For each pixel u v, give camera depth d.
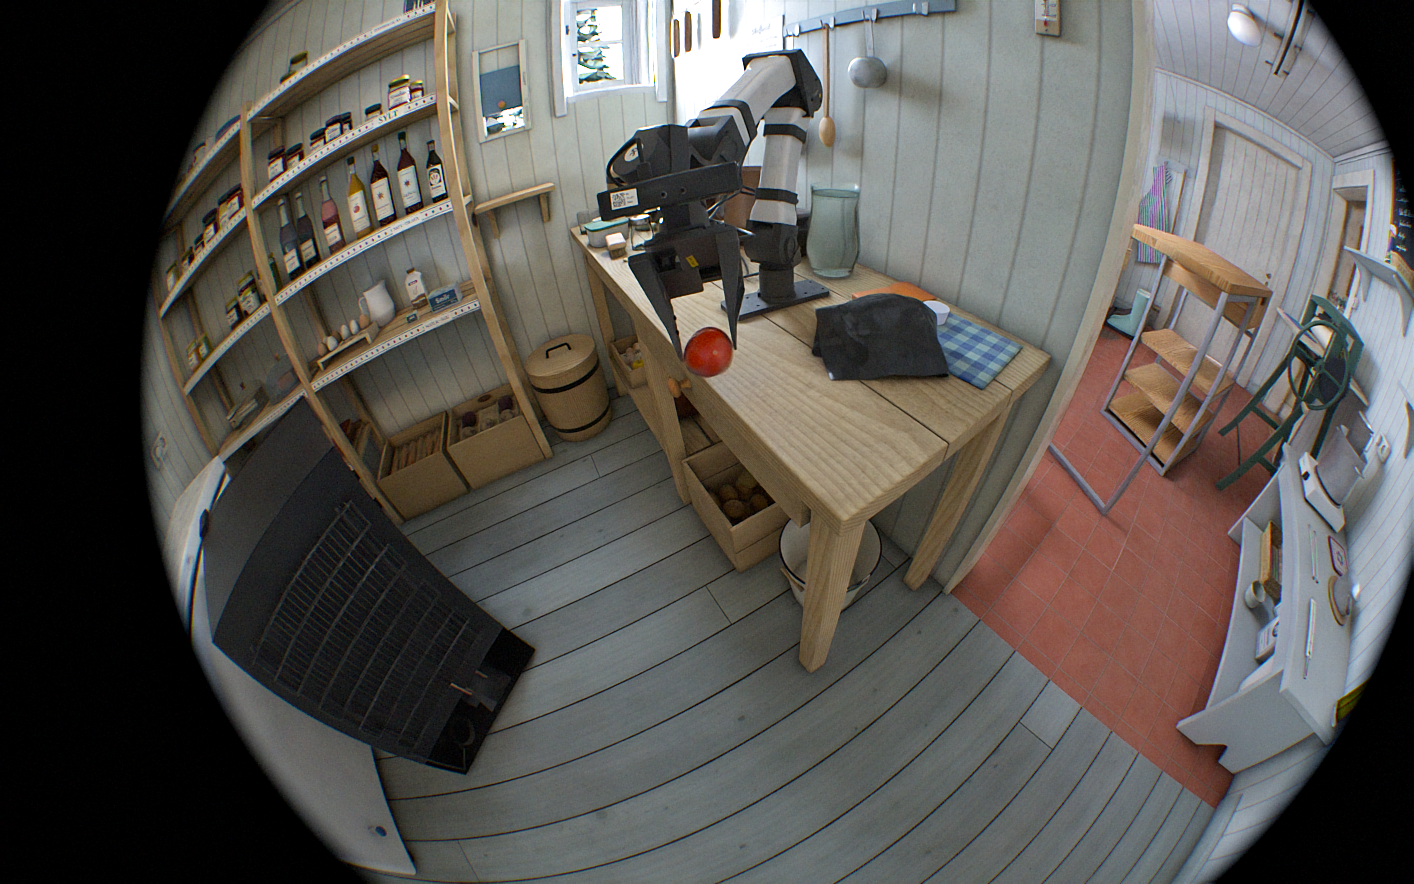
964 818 0.500
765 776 0.645
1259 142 1.003
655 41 1.116
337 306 0.819
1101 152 0.386
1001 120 0.491
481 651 0.642
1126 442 1.498
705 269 0.434
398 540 0.467
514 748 0.587
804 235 0.882
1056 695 0.721
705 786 0.613
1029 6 0.336
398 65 0.563
